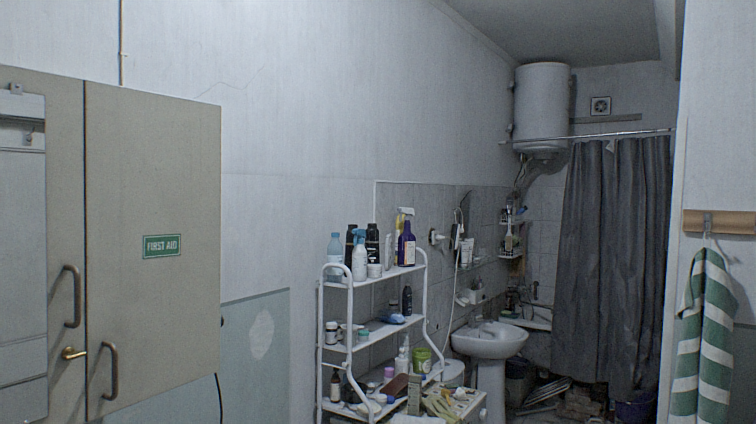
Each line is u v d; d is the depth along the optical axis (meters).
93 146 0.867
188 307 1.052
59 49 1.168
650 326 3.460
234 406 1.687
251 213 1.719
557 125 3.999
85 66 1.221
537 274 4.647
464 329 3.393
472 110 3.503
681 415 1.493
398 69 2.566
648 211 3.492
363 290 2.363
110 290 0.904
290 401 1.938
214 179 1.097
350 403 2.035
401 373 2.218
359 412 1.937
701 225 1.530
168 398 1.462
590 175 3.648
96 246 0.879
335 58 2.097
